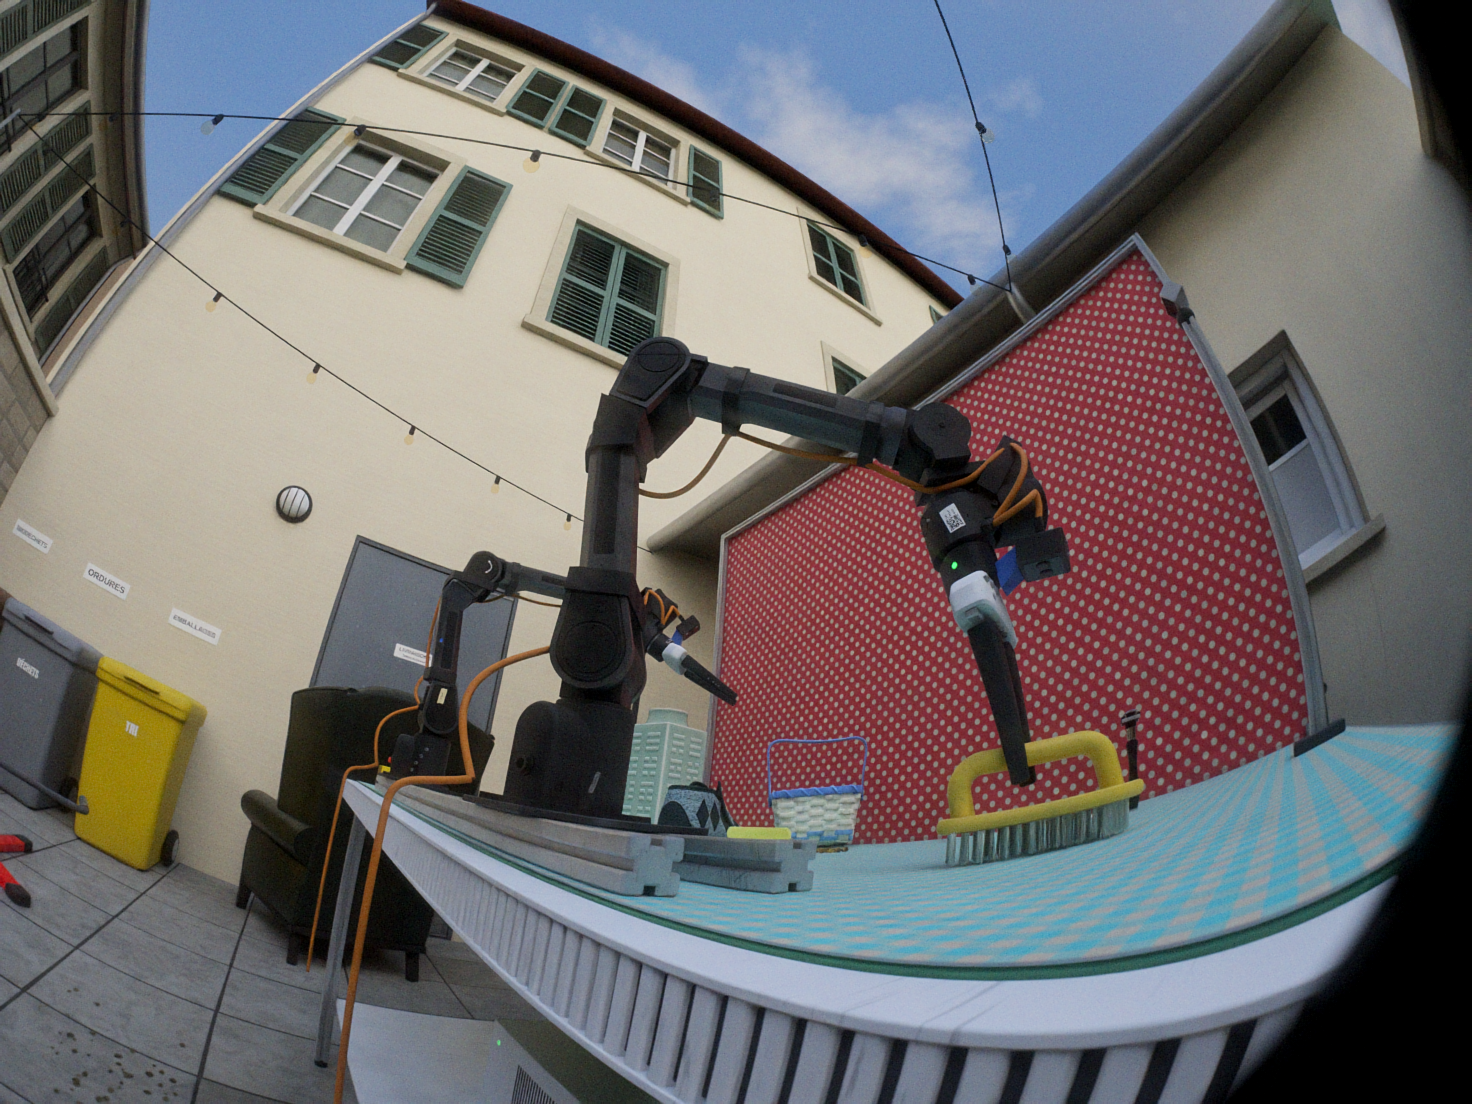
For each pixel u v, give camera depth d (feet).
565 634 1.405
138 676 5.864
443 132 17.292
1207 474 1.977
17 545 6.777
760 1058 0.221
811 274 22.854
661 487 14.186
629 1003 0.361
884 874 0.958
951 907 0.447
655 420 2.009
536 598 11.404
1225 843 0.236
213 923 4.288
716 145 25.896
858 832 3.295
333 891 4.853
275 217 12.531
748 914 0.550
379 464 11.239
